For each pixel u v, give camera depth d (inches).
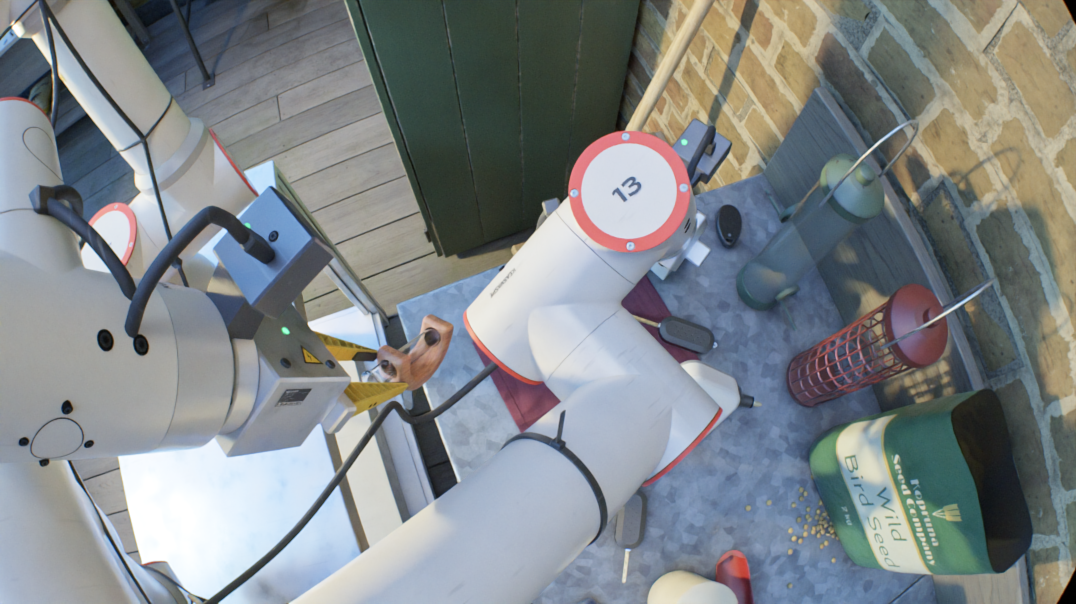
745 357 25.95
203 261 28.40
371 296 55.36
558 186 57.83
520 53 37.08
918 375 20.99
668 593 19.67
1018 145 12.72
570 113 46.32
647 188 13.67
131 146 18.99
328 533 24.91
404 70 34.41
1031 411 14.72
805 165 25.15
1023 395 15.18
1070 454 12.23
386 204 67.16
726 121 33.32
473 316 15.90
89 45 14.73
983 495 14.79
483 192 53.30
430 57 34.23
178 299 8.15
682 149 18.33
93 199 69.78
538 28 35.24
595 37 38.03
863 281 23.62
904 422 16.49
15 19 11.37
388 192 67.71
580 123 48.31
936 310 15.28
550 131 47.84
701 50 32.34
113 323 6.37
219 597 11.11
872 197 16.49
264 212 9.01
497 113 42.73
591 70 41.66
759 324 26.47
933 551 14.93
